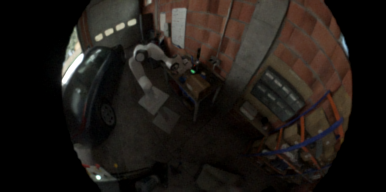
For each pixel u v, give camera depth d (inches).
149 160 37.18
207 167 34.60
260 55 29.90
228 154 51.53
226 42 39.07
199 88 37.77
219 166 44.69
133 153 35.56
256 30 25.40
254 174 39.24
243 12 24.67
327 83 9.14
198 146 53.10
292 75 22.53
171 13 53.77
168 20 61.93
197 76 42.88
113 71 56.96
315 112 14.75
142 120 55.05
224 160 48.11
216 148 53.93
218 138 59.44
